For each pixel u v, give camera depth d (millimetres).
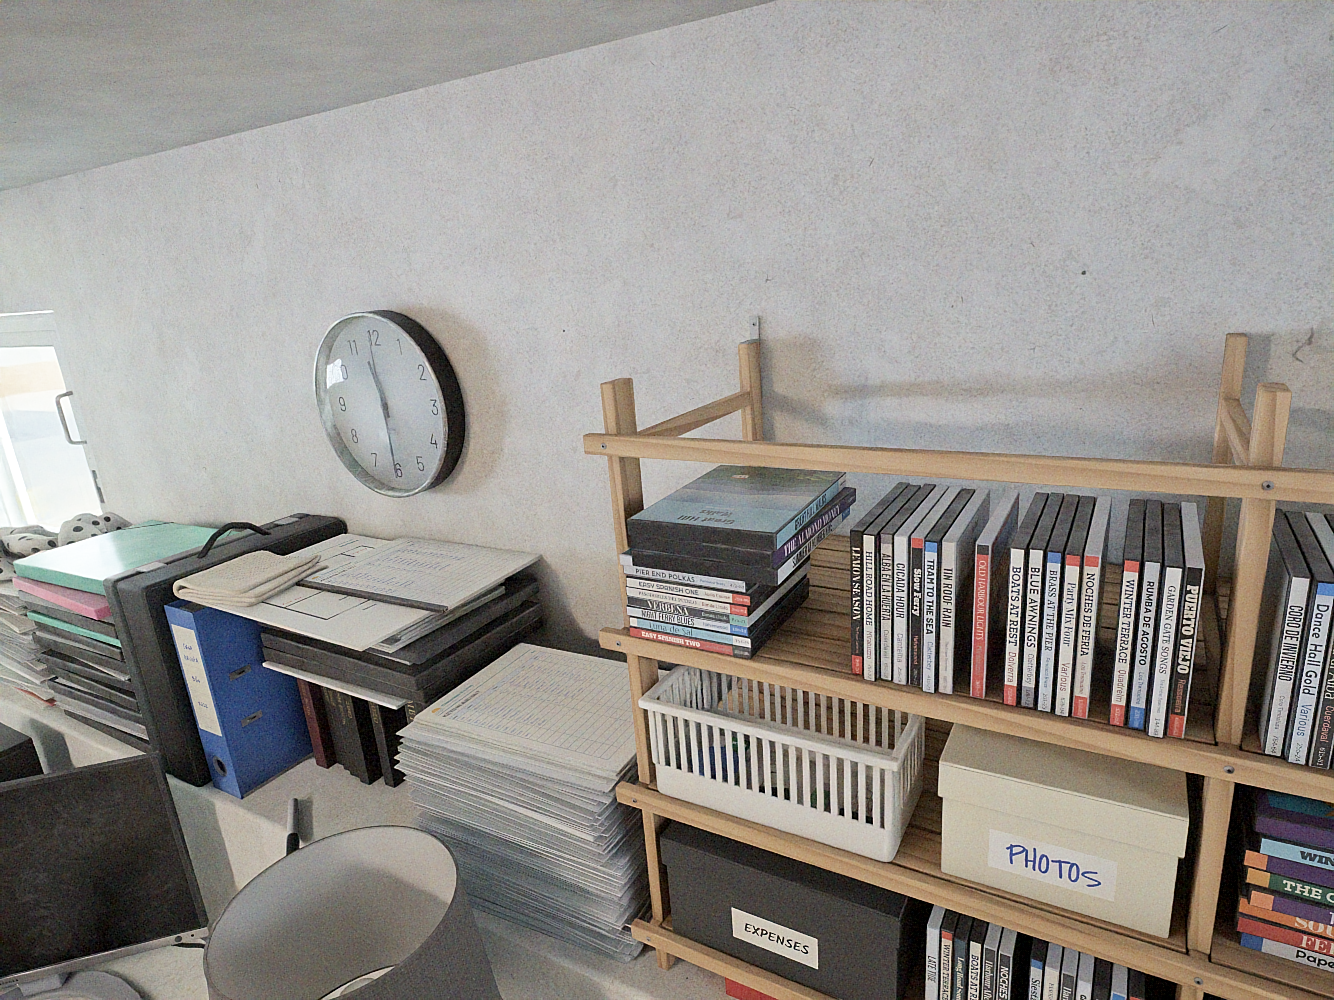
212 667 1187
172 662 1221
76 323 1757
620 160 989
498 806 926
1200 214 717
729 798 752
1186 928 601
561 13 833
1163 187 725
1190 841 698
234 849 1266
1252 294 715
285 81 1020
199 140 1358
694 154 939
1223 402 706
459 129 1097
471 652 1109
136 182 1501
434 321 1221
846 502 752
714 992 856
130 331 1657
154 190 1480
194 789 1284
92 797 1165
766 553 622
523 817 908
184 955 1351
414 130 1136
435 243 1176
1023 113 763
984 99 776
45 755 1583
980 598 581
